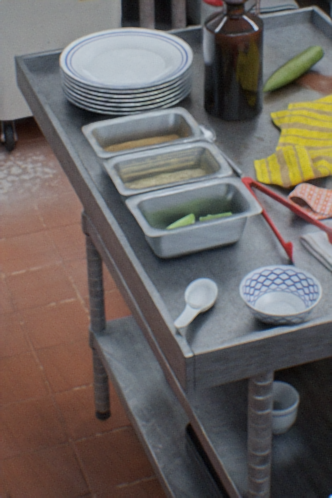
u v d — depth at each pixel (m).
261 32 2.134
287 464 1.923
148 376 2.531
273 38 2.464
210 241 1.841
